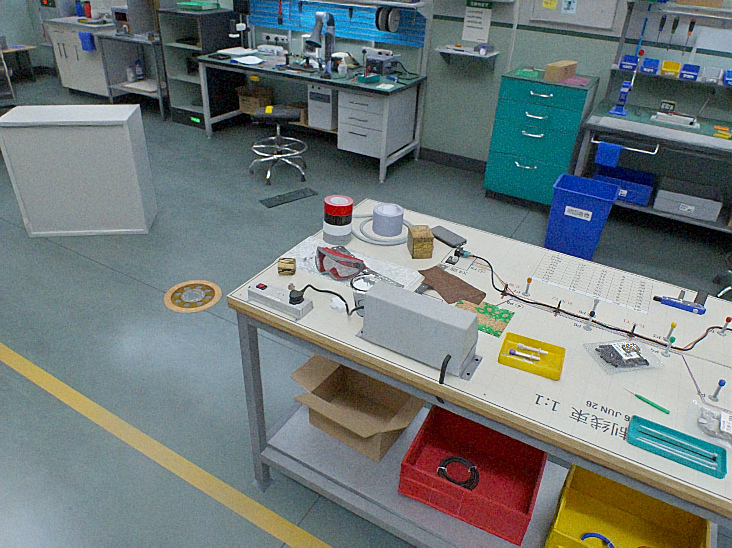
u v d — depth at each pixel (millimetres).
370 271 1610
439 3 4190
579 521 1613
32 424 2120
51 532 1739
